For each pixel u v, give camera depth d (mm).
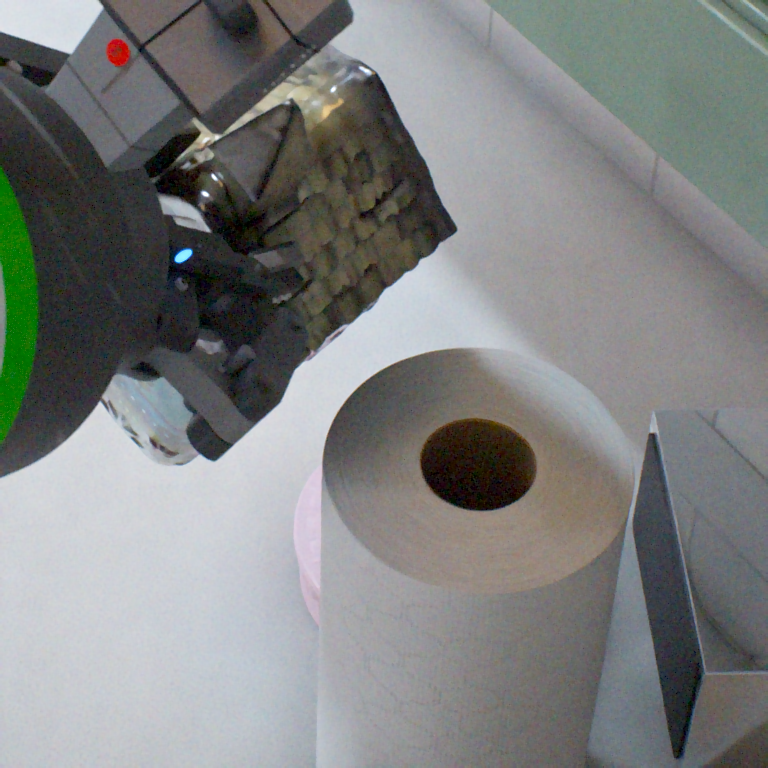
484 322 1117
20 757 934
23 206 433
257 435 1064
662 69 533
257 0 460
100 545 1017
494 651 741
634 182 1192
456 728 775
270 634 979
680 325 1113
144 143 476
